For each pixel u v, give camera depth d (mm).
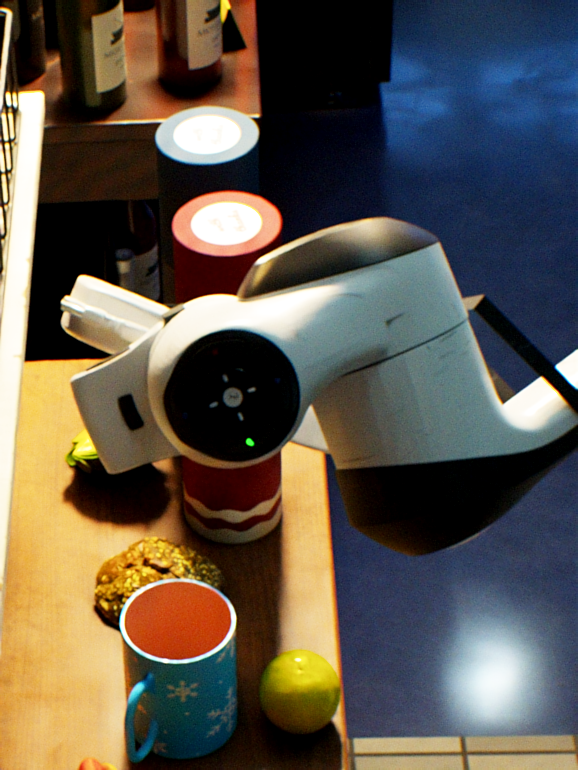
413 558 3185
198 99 2385
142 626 1783
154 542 1919
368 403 1113
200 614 1781
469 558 3174
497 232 3755
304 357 1082
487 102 4058
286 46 3959
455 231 3769
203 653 1813
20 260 1740
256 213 1773
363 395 1113
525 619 3073
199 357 1083
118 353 1252
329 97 4096
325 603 1893
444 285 1116
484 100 4064
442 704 2971
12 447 1572
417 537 1129
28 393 2146
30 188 1814
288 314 1092
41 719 1825
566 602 3090
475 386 1119
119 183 2454
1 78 1755
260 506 1935
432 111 4053
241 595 1910
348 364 1096
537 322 3563
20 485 2046
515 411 1162
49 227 3346
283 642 1864
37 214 3375
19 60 2420
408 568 3171
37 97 1919
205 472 1909
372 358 1102
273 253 1166
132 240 3040
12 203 1792
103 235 2895
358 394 1114
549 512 3229
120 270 2770
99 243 2908
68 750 1797
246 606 1900
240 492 1915
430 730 2939
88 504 2017
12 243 1758
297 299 1101
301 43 3953
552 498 3251
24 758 1795
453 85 4112
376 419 1114
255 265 1140
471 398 1116
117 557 1923
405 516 1119
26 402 2136
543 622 3066
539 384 1184
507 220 3778
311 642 1861
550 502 3245
